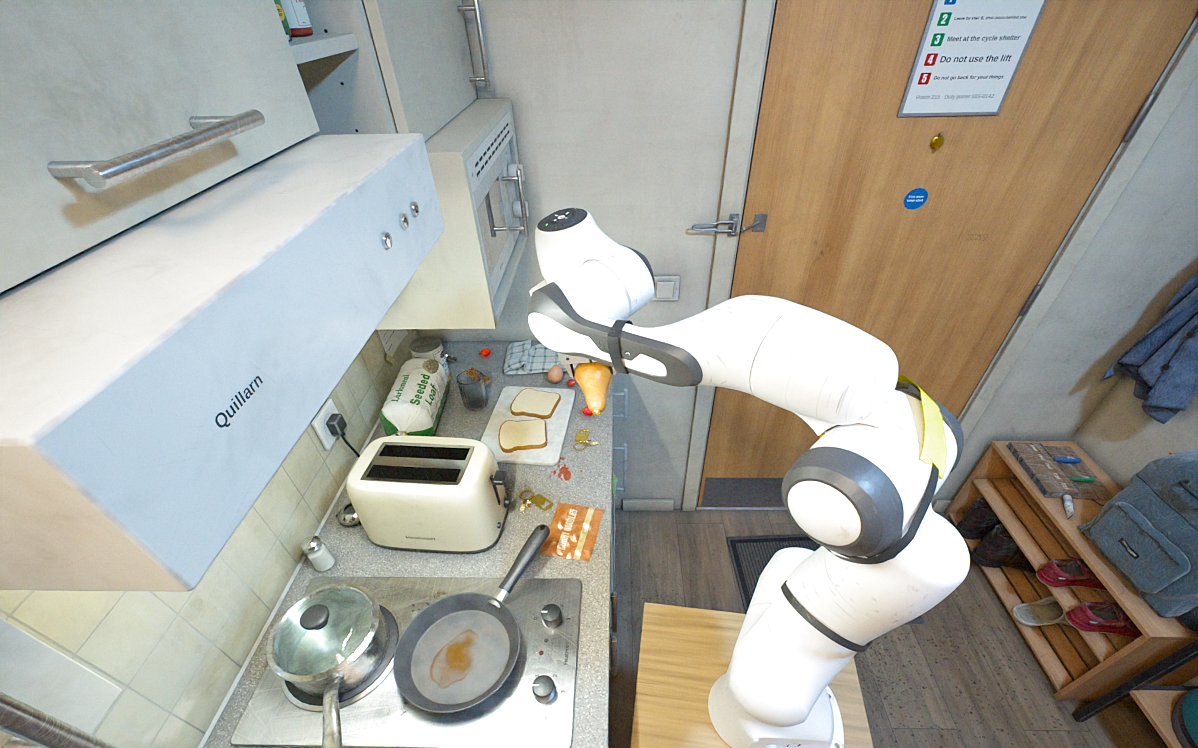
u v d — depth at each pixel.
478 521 0.980
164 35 0.374
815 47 1.132
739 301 0.551
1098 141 1.246
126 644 0.669
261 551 0.920
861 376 0.463
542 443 1.255
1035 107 1.201
